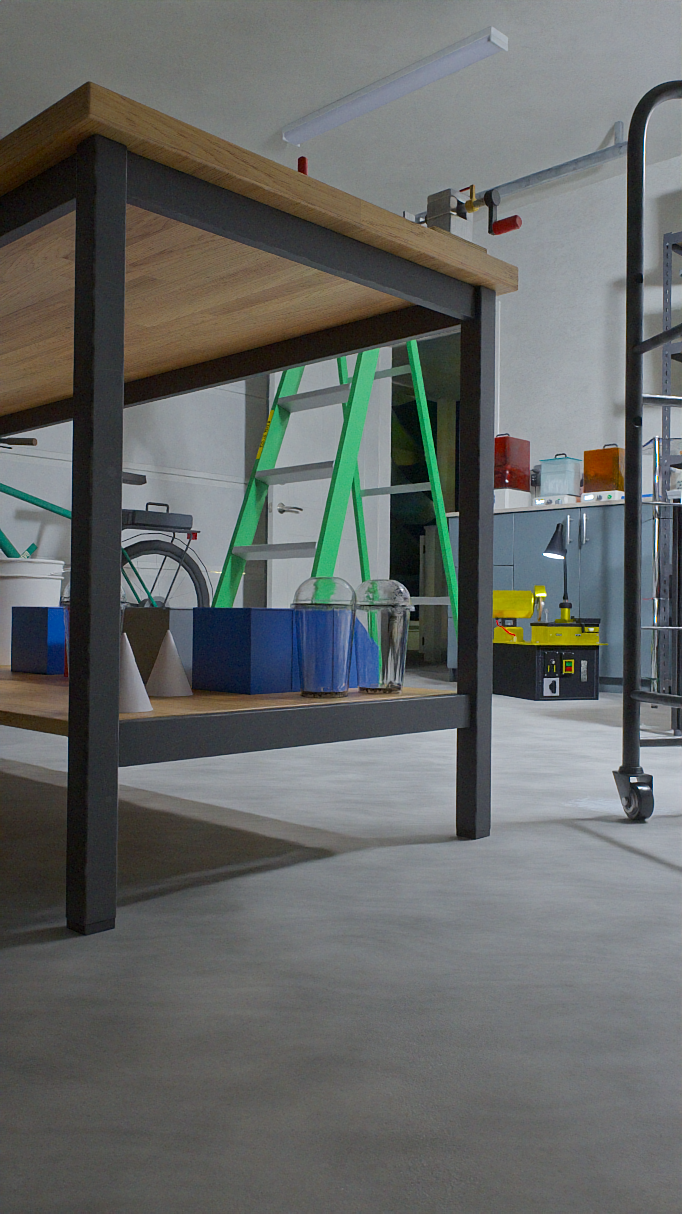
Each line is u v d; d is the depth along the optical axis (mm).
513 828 1625
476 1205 585
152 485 5596
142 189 1123
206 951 1018
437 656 7501
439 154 4997
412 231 1395
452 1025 842
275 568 5686
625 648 1724
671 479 4980
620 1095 722
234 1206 581
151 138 1090
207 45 4060
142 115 1082
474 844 1509
